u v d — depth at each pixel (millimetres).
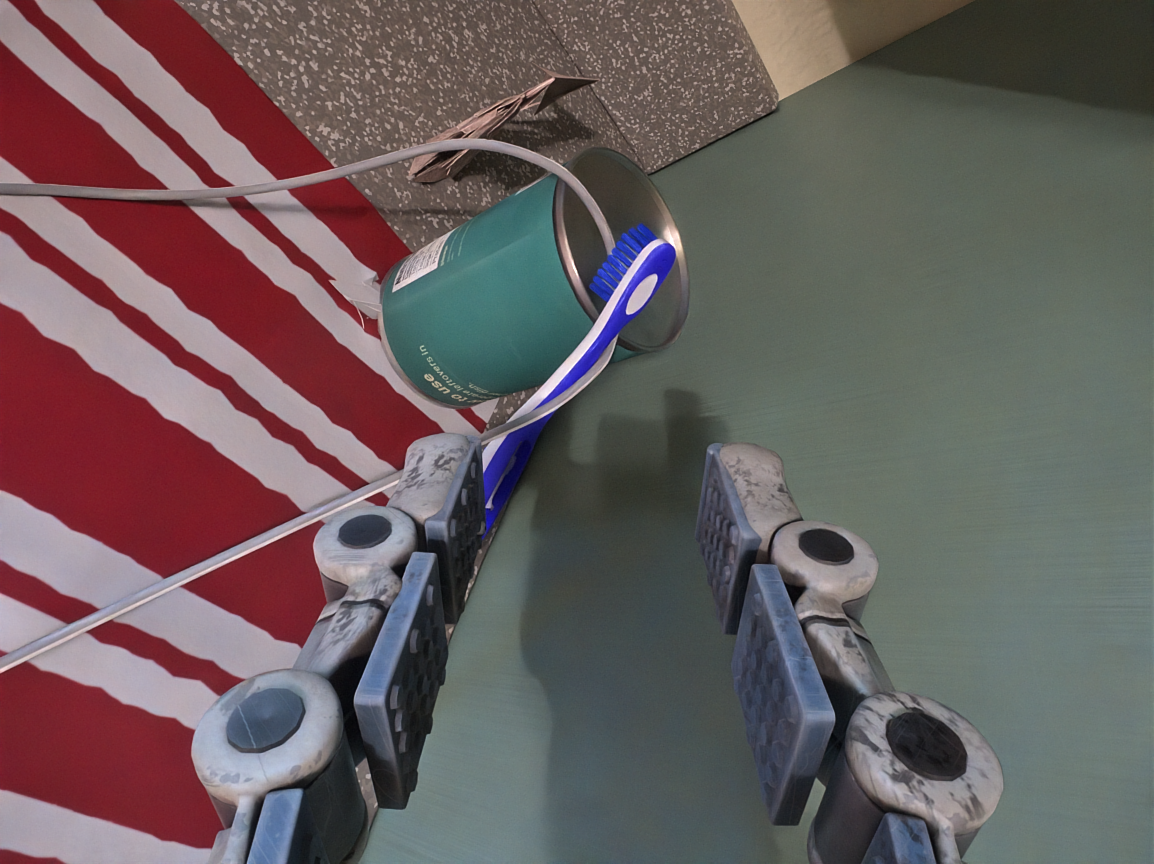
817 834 76
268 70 259
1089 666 139
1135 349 175
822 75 399
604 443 303
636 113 435
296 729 67
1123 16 261
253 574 223
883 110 331
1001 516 171
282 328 243
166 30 229
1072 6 286
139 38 222
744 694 93
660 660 210
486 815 215
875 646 171
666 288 250
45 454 185
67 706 179
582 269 212
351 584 90
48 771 174
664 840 173
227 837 64
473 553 120
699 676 198
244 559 221
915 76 332
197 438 215
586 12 393
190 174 228
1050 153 240
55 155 197
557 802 201
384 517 99
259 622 221
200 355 221
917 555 179
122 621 190
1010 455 179
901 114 319
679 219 400
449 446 117
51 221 195
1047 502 166
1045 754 135
